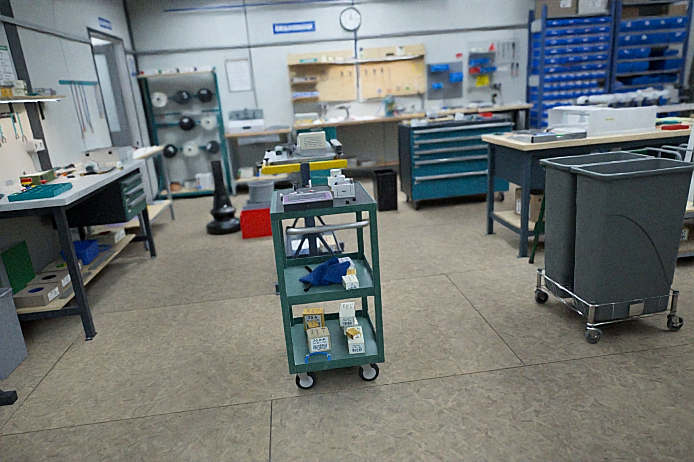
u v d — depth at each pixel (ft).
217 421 6.853
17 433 6.946
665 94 17.638
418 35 22.726
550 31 21.885
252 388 7.555
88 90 15.928
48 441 6.722
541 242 12.948
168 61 21.862
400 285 10.936
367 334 8.043
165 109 22.438
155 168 22.713
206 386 7.705
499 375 7.381
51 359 8.926
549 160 8.770
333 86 22.798
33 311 9.351
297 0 21.722
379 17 22.308
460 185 16.877
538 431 6.171
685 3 23.666
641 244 7.607
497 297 9.965
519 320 8.970
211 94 21.865
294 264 8.271
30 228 11.612
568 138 11.230
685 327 8.288
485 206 16.942
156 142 22.616
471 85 23.671
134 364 8.526
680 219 7.579
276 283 11.036
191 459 6.171
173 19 21.393
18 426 7.095
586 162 8.916
